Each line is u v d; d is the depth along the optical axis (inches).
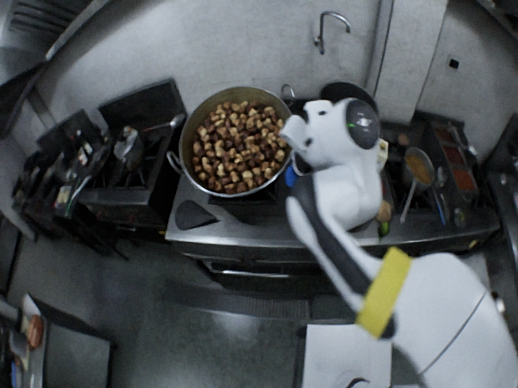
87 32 33.40
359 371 23.99
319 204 11.13
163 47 41.67
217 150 37.93
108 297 65.14
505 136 35.03
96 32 34.38
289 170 26.02
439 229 31.87
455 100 38.89
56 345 27.77
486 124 38.63
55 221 47.27
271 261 43.46
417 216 34.31
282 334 55.95
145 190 42.96
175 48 42.21
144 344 56.44
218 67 46.58
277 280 64.06
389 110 42.88
